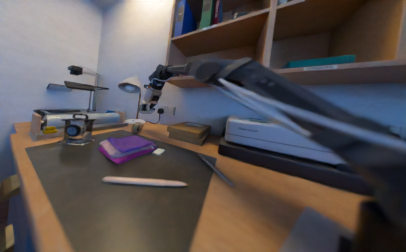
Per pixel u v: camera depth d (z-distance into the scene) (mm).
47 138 383
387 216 90
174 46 594
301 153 266
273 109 499
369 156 84
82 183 193
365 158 85
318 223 144
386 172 78
